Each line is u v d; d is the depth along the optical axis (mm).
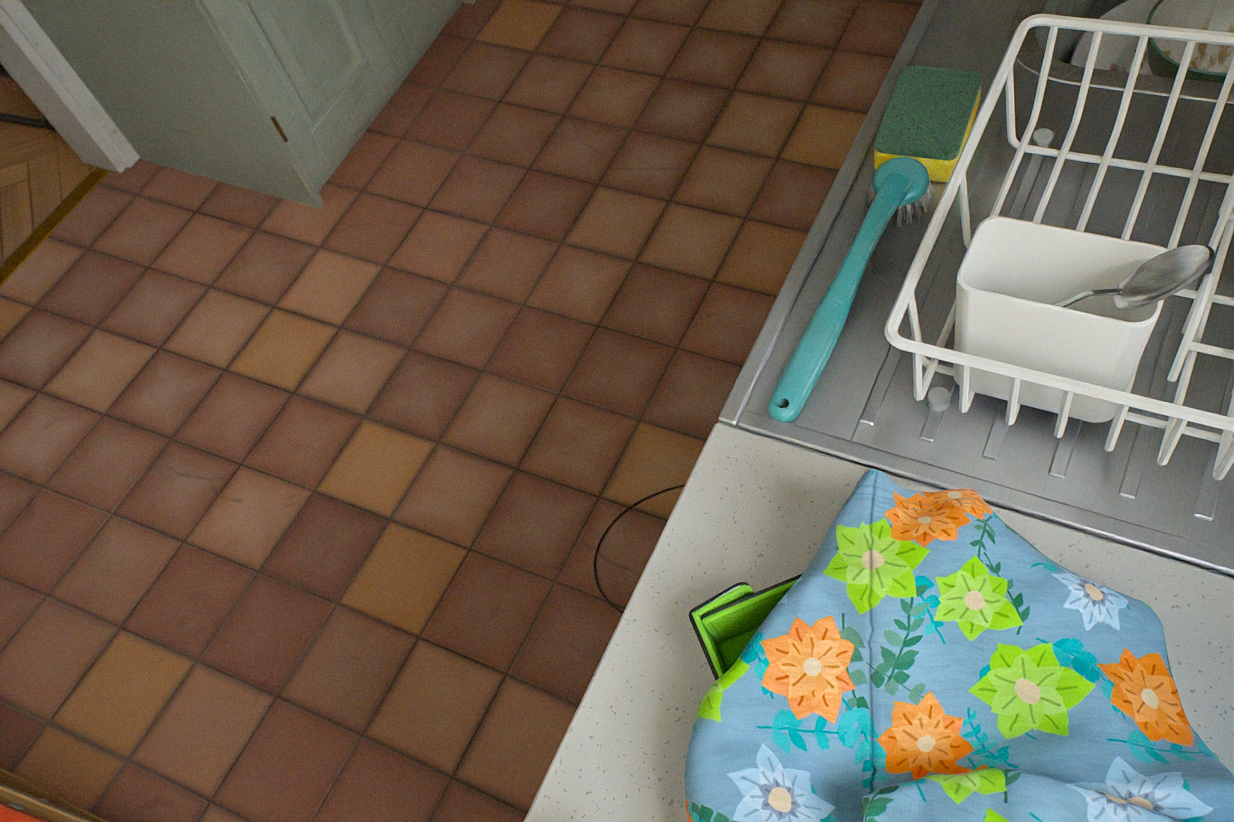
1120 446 749
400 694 1700
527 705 1655
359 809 1615
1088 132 905
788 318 854
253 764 1681
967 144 788
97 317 2260
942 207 761
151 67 2170
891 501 649
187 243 2339
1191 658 662
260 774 1671
